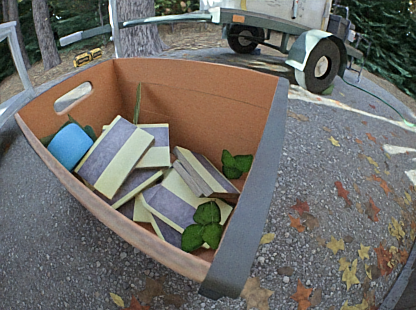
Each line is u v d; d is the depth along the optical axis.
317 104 0.947
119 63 0.369
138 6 1.363
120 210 0.332
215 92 0.327
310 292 0.262
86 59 1.821
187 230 0.312
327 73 1.078
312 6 0.783
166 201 0.334
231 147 0.413
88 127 0.322
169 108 0.411
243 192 0.092
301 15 0.842
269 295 0.271
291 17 0.849
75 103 0.321
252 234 0.074
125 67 0.371
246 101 0.311
